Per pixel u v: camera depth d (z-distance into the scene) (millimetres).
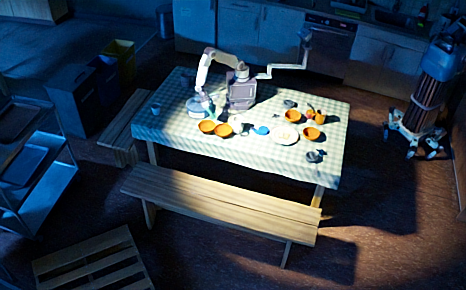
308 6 3776
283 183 3215
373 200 3159
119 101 3824
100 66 3716
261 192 3127
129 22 5104
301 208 2484
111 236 2574
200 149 2490
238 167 3301
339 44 3967
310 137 2525
